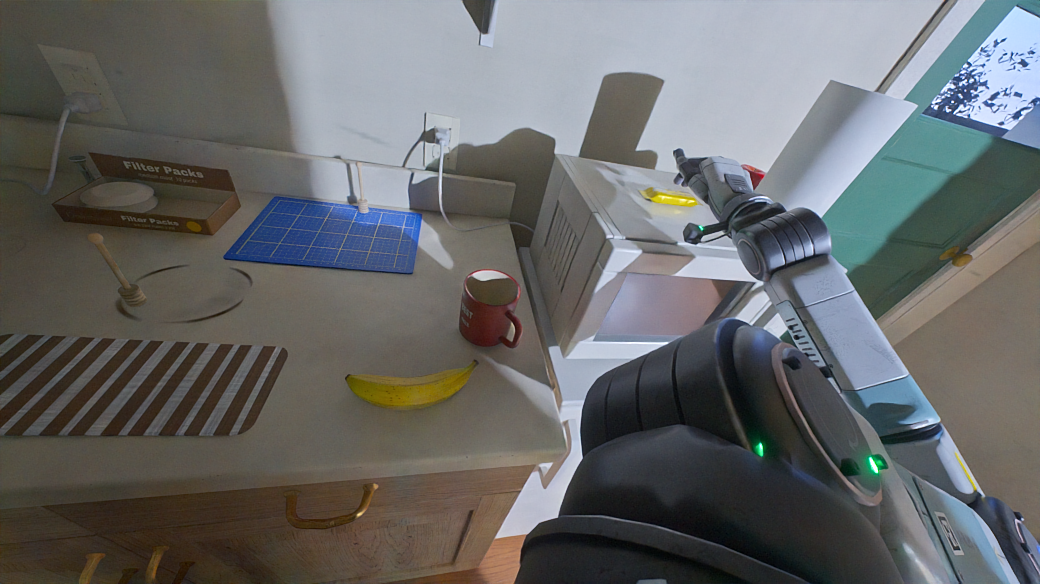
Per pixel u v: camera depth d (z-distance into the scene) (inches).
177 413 14.89
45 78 22.64
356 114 27.06
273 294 20.93
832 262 14.46
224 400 15.70
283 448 14.84
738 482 4.03
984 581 7.93
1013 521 10.70
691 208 24.94
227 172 24.77
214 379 16.31
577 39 26.15
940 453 11.66
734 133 33.40
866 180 40.82
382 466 15.28
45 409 13.94
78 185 24.45
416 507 22.25
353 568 29.89
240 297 20.24
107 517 16.37
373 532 24.31
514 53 26.09
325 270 23.40
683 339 6.54
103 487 12.71
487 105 28.18
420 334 21.05
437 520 24.97
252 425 15.20
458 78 26.57
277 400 16.29
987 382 58.50
